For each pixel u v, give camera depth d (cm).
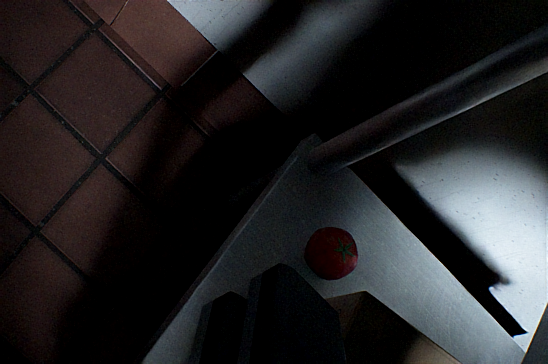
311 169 93.9
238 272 85.9
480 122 85.6
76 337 100.1
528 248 97.3
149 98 114.8
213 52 105.3
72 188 105.4
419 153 96.6
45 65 107.5
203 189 115.7
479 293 112.6
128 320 104.5
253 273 86.8
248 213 90.8
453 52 80.1
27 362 95.9
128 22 111.9
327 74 95.6
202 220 114.1
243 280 86.0
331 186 95.2
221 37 102.5
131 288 105.9
